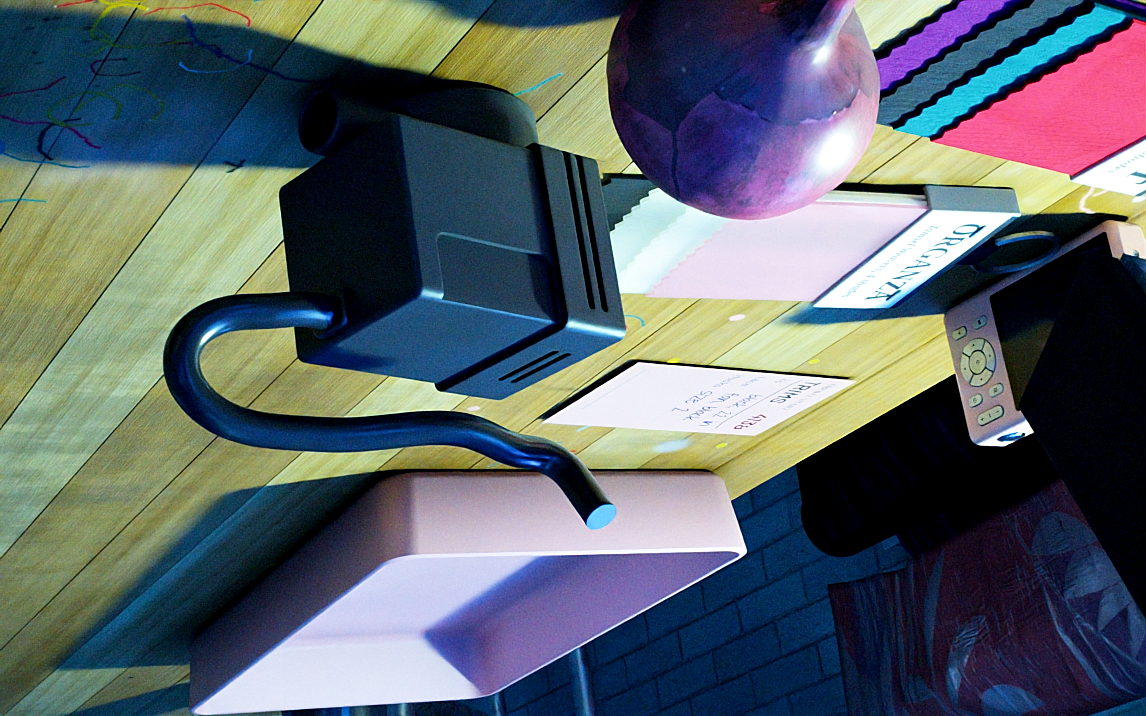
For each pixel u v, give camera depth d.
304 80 0.586
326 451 0.561
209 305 0.546
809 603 3.604
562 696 4.347
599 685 4.216
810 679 3.594
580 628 1.177
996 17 0.613
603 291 0.596
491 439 0.579
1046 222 0.785
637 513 1.001
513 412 0.903
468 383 0.612
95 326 0.735
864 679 2.841
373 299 0.558
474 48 0.584
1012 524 2.555
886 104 0.651
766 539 3.724
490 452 0.581
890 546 3.354
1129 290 0.098
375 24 0.563
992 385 0.831
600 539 0.984
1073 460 0.098
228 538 1.021
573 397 0.896
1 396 0.786
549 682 4.397
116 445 0.861
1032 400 0.104
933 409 2.700
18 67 0.554
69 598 1.081
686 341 0.849
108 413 0.823
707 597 3.883
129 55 0.558
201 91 0.583
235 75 0.577
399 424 0.566
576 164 0.607
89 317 0.726
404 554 0.935
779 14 0.514
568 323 0.580
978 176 0.731
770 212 0.543
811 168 0.531
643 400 0.913
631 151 0.545
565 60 0.600
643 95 0.528
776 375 0.904
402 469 0.957
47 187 0.625
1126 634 2.434
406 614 1.220
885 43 0.621
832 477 2.918
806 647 3.607
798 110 0.521
